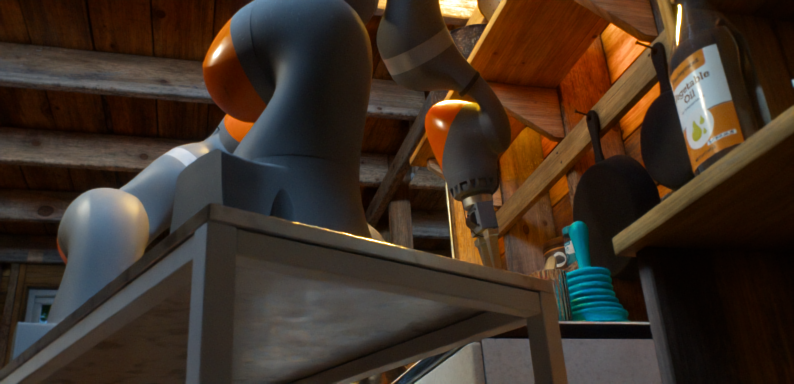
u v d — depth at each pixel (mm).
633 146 1786
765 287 791
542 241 2125
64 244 1475
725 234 758
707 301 764
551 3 1559
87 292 1393
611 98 1569
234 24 976
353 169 918
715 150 749
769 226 745
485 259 1419
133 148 3212
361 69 951
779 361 756
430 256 735
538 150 2258
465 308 870
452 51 1380
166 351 965
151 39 2647
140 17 2535
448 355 1235
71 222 1446
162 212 1611
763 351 756
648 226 741
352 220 857
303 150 870
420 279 717
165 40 2657
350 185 895
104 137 3198
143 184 1607
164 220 1617
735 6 950
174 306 792
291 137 874
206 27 2605
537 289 823
